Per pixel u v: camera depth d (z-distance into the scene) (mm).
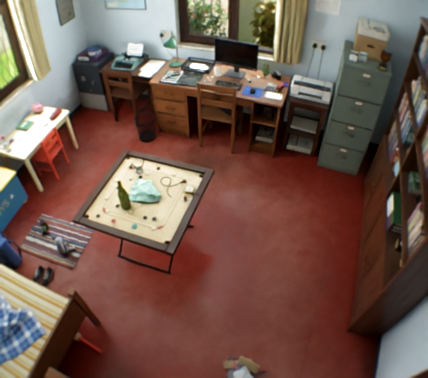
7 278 2415
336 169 3796
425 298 1922
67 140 4214
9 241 2860
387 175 2734
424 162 1927
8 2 2850
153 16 3763
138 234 2470
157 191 2698
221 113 3763
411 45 2962
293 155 3972
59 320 2103
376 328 2420
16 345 2058
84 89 4443
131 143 4137
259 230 3287
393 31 2941
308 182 3691
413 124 2195
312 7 3099
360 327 2485
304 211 3431
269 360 2481
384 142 3026
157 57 4204
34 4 3013
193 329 2659
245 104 3525
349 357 2456
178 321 2704
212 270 3012
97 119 4487
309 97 3465
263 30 4644
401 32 2910
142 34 4002
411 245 1857
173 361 2484
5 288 2356
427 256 1644
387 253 2238
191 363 2475
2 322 2109
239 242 3201
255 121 3650
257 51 3428
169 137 4198
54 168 3614
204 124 4359
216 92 3511
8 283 2387
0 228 3188
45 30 3493
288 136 4199
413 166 2257
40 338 2115
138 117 4259
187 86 3597
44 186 3691
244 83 3630
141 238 2421
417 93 2285
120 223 2535
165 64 4090
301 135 3820
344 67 2882
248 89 3542
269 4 4220
